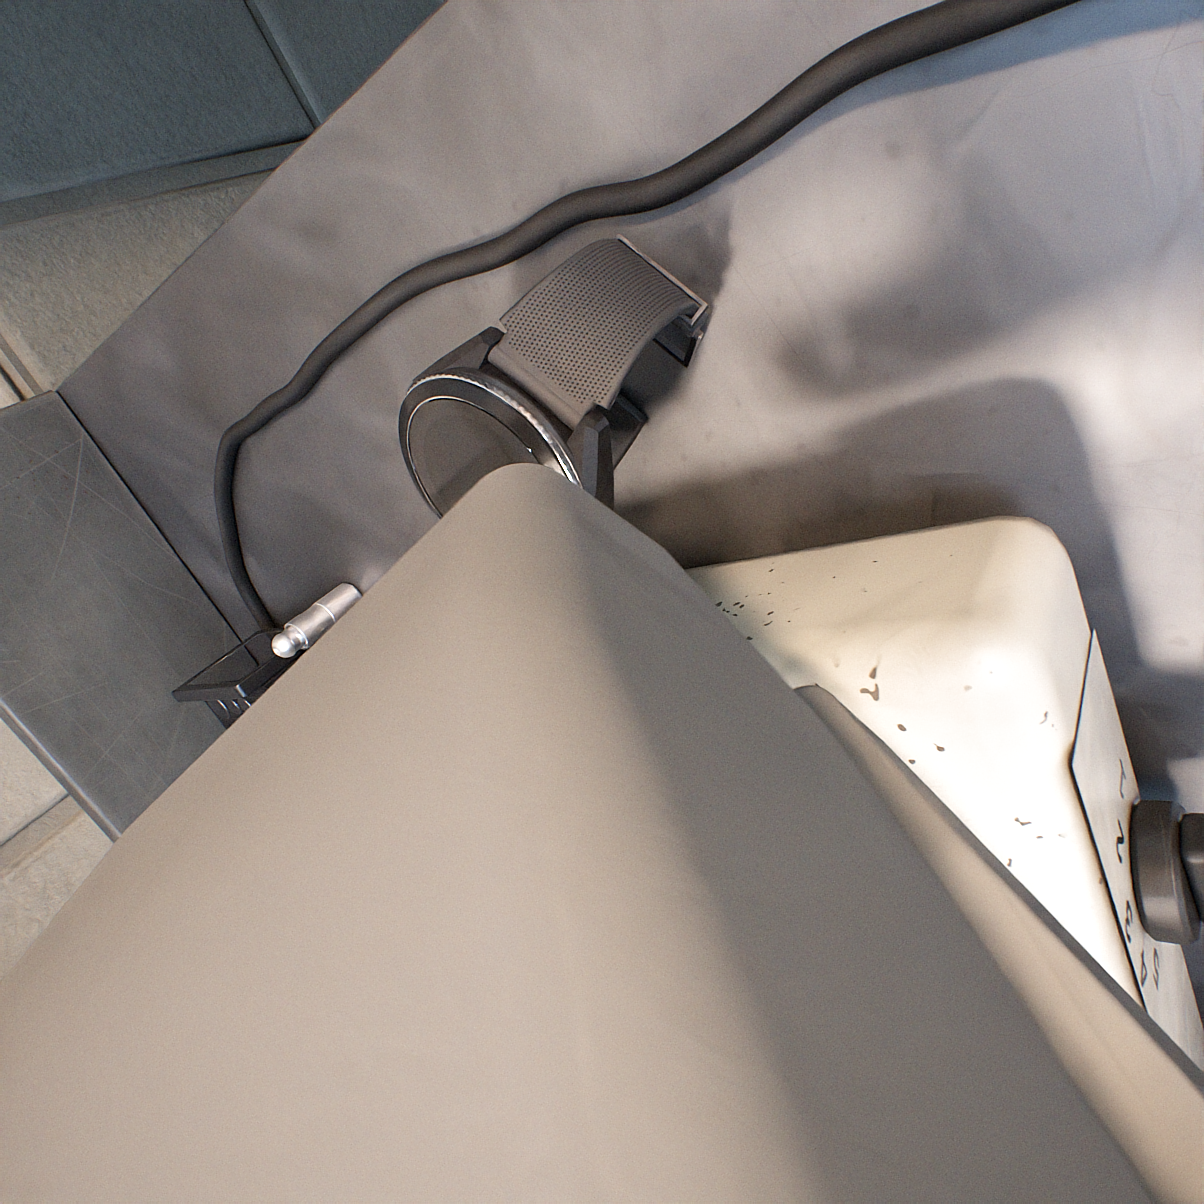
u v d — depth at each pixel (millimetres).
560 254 175
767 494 181
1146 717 164
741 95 139
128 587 341
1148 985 139
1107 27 111
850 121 133
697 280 162
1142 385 132
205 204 409
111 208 375
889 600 130
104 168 374
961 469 155
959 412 150
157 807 69
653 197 151
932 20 112
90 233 367
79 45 372
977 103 123
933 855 63
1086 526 149
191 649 357
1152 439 136
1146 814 142
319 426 254
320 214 204
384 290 200
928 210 134
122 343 286
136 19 393
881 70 120
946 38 112
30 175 350
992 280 135
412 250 195
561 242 173
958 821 75
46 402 327
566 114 157
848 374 156
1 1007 53
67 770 317
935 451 156
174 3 408
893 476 163
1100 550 150
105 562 336
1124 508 144
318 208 203
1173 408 132
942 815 65
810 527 180
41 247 351
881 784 70
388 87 174
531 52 153
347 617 62
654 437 189
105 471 340
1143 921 138
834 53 122
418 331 209
